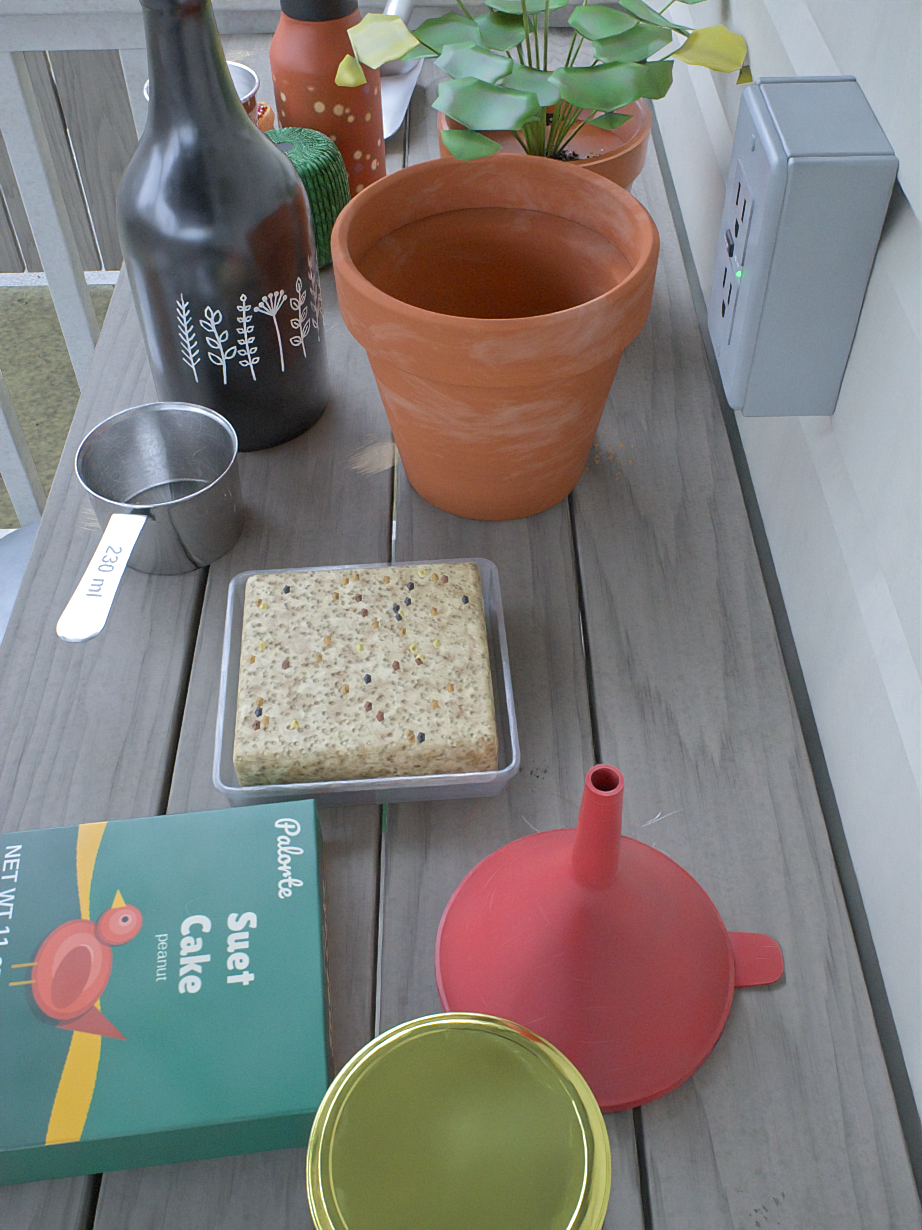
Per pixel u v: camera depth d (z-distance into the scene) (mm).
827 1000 465
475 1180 335
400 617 555
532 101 599
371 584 570
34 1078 416
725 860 506
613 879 417
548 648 586
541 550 631
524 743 548
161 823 484
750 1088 442
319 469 676
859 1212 414
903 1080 472
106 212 2228
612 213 606
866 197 449
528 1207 330
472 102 608
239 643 590
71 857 474
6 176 2174
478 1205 330
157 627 598
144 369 740
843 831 545
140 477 657
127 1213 416
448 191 630
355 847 513
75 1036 426
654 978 430
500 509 636
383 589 568
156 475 662
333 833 517
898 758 457
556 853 441
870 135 452
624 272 606
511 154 623
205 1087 413
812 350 499
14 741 552
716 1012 450
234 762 508
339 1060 451
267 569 624
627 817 521
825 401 518
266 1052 421
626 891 422
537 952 429
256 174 592
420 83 999
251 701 524
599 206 613
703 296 830
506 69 637
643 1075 433
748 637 589
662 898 441
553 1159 338
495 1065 356
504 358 535
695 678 572
